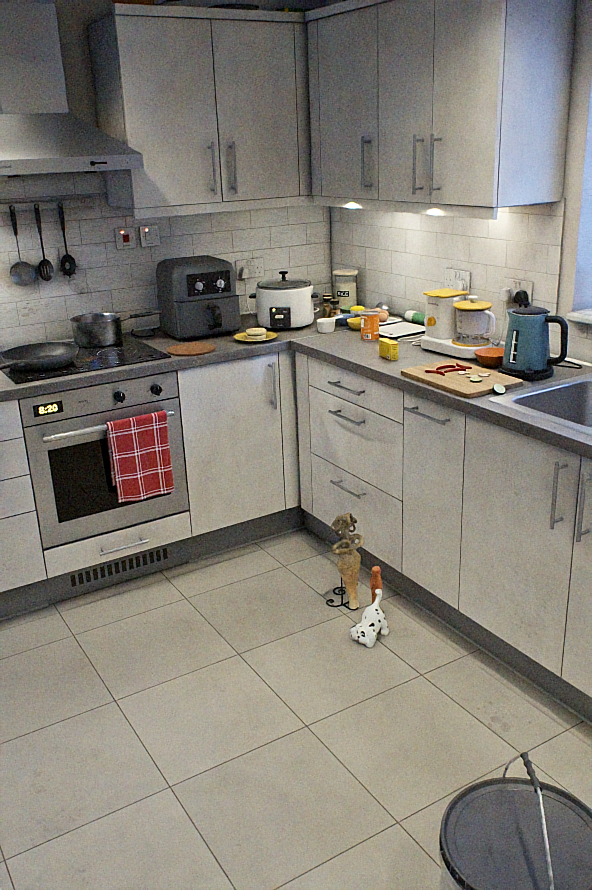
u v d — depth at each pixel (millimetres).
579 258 2800
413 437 2798
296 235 3914
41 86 2947
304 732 2466
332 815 2160
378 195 3133
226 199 3342
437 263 3389
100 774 2332
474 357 2935
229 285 3381
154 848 2080
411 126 2886
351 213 3828
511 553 2497
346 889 1946
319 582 3297
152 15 2978
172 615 3105
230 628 3008
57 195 3290
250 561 3482
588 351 2821
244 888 1959
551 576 2371
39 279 3346
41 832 2141
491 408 2424
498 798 1677
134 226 3490
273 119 3350
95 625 3059
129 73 3003
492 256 3113
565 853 1543
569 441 2177
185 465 3279
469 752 2362
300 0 3603
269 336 3366
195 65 3121
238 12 3138
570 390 2632
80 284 3439
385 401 2894
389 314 3737
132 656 2865
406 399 2786
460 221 3220
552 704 2546
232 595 3226
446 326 3023
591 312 2833
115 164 2922
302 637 2937
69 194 3313
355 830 2111
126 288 3549
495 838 1582
